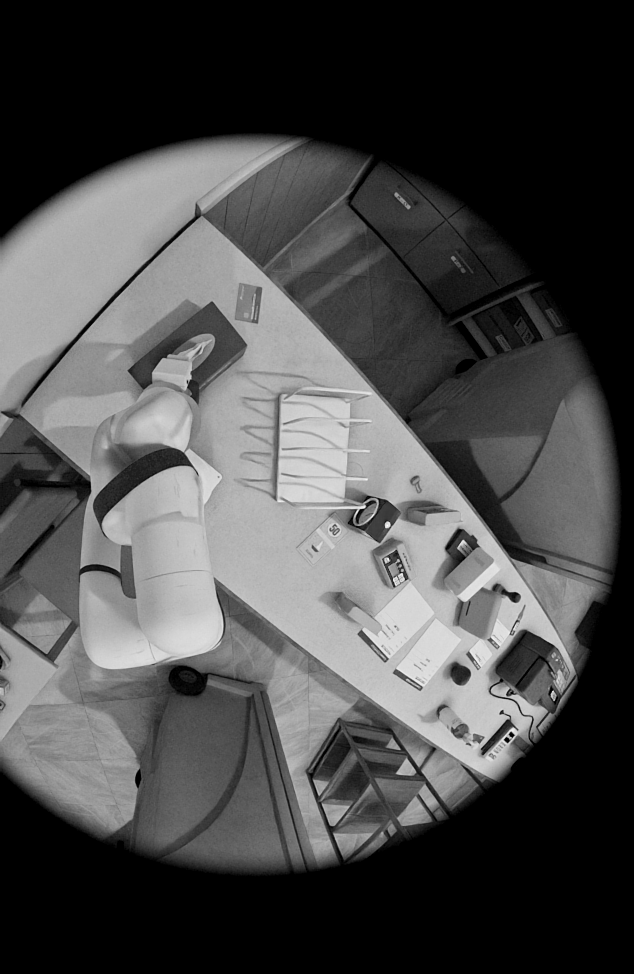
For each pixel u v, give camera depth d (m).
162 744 1.289
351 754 1.778
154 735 1.532
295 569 0.816
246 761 1.288
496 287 1.315
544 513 0.894
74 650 1.669
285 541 0.801
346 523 0.821
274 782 1.204
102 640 0.344
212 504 0.757
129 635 0.347
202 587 0.300
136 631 0.348
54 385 0.661
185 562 0.300
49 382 0.658
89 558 0.393
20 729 1.680
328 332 1.646
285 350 0.732
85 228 0.444
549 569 1.004
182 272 0.669
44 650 1.641
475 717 1.024
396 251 1.576
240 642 1.821
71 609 1.161
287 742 1.987
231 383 0.723
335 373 0.759
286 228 1.226
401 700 0.943
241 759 1.310
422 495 0.846
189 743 1.302
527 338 1.515
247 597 0.806
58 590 1.143
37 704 1.677
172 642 0.279
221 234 0.669
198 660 1.795
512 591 0.958
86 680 1.704
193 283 0.677
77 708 1.720
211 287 0.684
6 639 1.120
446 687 0.970
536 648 0.924
